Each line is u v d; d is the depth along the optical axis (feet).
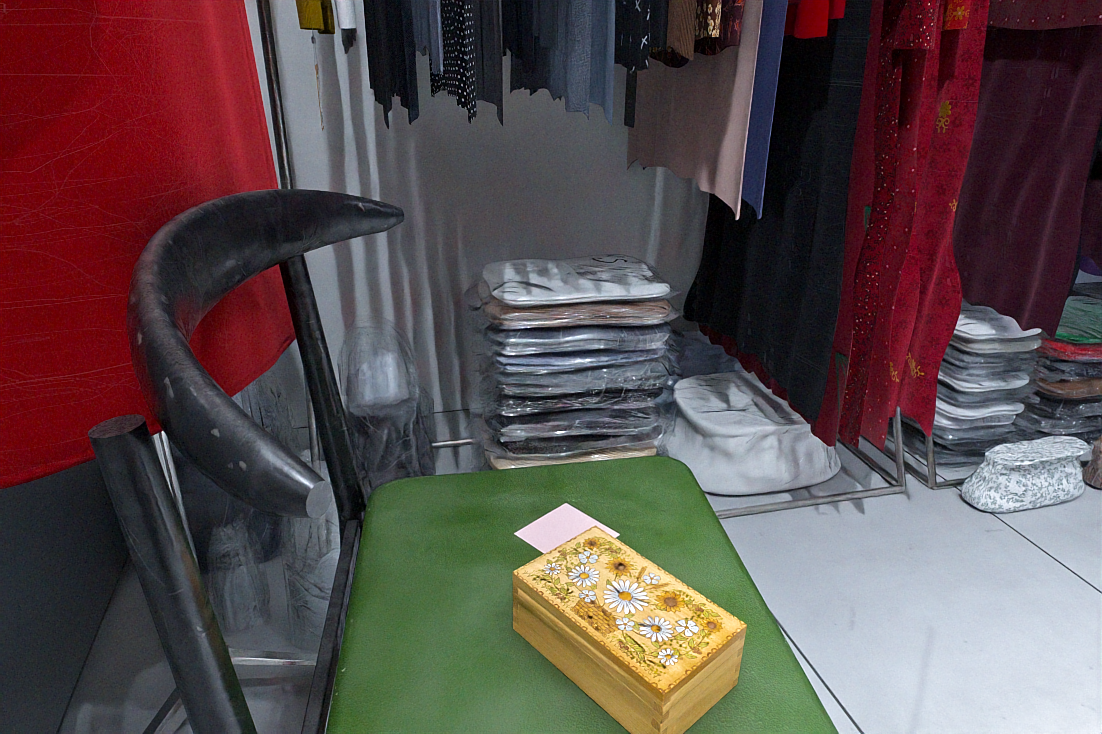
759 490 4.988
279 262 2.065
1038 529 4.737
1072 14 4.090
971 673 3.635
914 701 3.474
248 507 4.134
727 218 5.099
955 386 5.167
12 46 1.430
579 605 1.808
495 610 2.061
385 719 1.731
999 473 4.820
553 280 4.379
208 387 1.005
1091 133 4.142
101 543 3.731
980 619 3.980
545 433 4.466
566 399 4.439
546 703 1.776
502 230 5.621
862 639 3.832
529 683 1.830
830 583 4.229
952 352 5.158
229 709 1.293
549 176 5.551
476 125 5.257
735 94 3.664
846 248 4.043
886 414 4.244
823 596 4.128
